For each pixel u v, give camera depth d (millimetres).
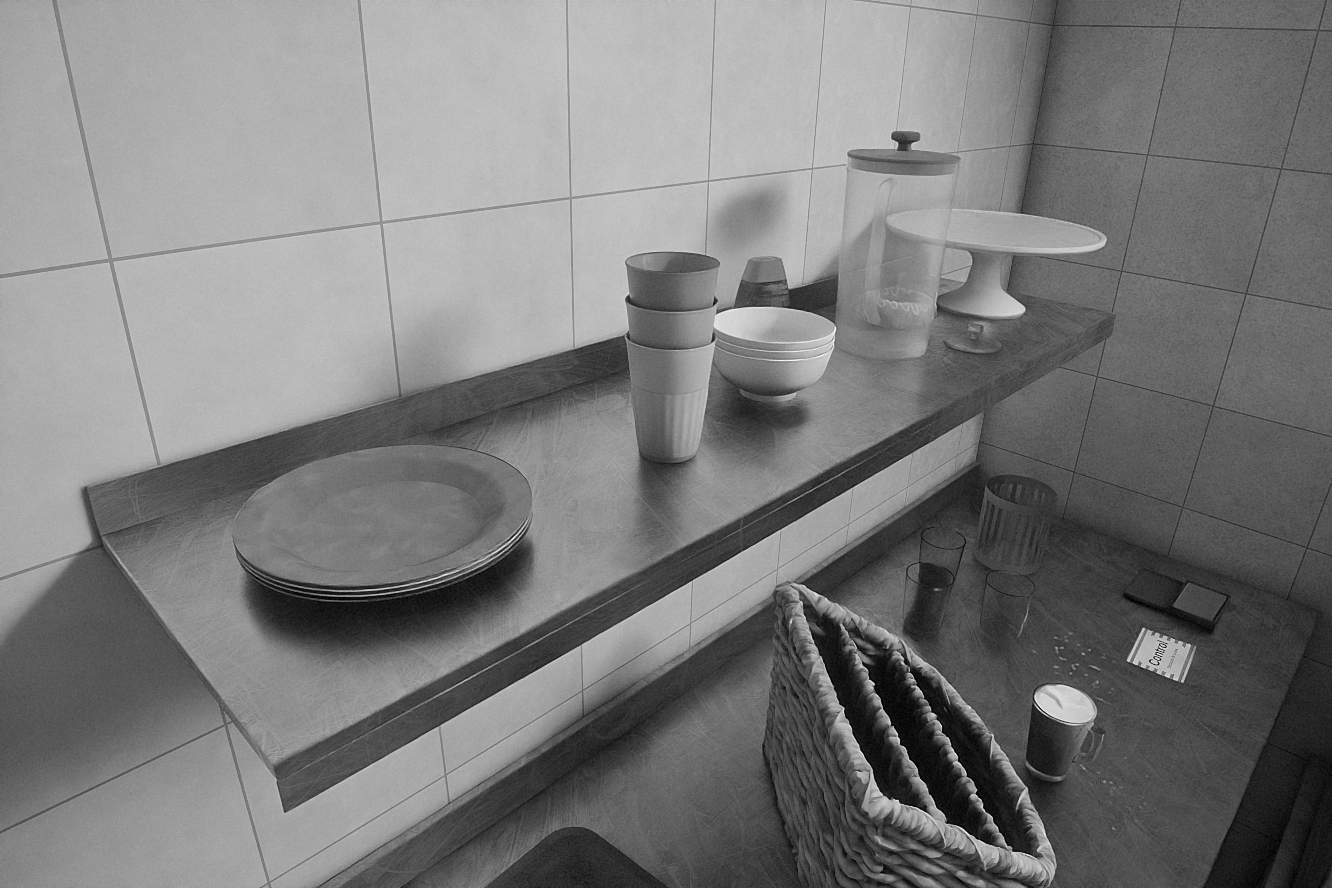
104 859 672
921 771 975
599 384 892
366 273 689
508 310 803
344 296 681
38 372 542
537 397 855
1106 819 1008
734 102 939
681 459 722
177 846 718
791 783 959
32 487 559
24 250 517
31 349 536
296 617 516
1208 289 1403
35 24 486
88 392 568
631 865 919
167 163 560
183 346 604
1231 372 1413
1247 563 1477
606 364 911
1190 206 1387
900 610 1398
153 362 592
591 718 1073
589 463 719
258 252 622
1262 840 1586
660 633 1147
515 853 956
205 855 740
